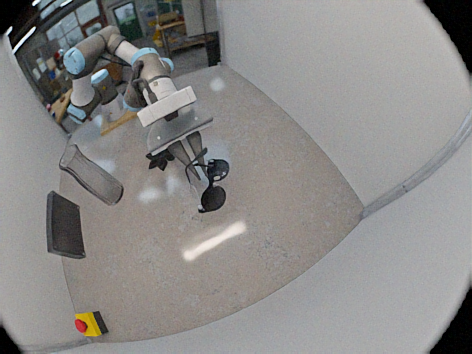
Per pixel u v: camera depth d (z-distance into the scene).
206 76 0.692
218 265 0.339
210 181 0.360
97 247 0.356
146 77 0.249
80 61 0.210
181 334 0.247
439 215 0.065
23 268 0.144
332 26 0.202
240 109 0.560
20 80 0.181
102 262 0.337
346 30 0.181
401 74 0.132
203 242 0.364
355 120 0.304
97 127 0.591
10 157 0.191
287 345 0.099
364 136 0.298
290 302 0.205
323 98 0.365
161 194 0.424
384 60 0.151
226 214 0.393
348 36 0.188
